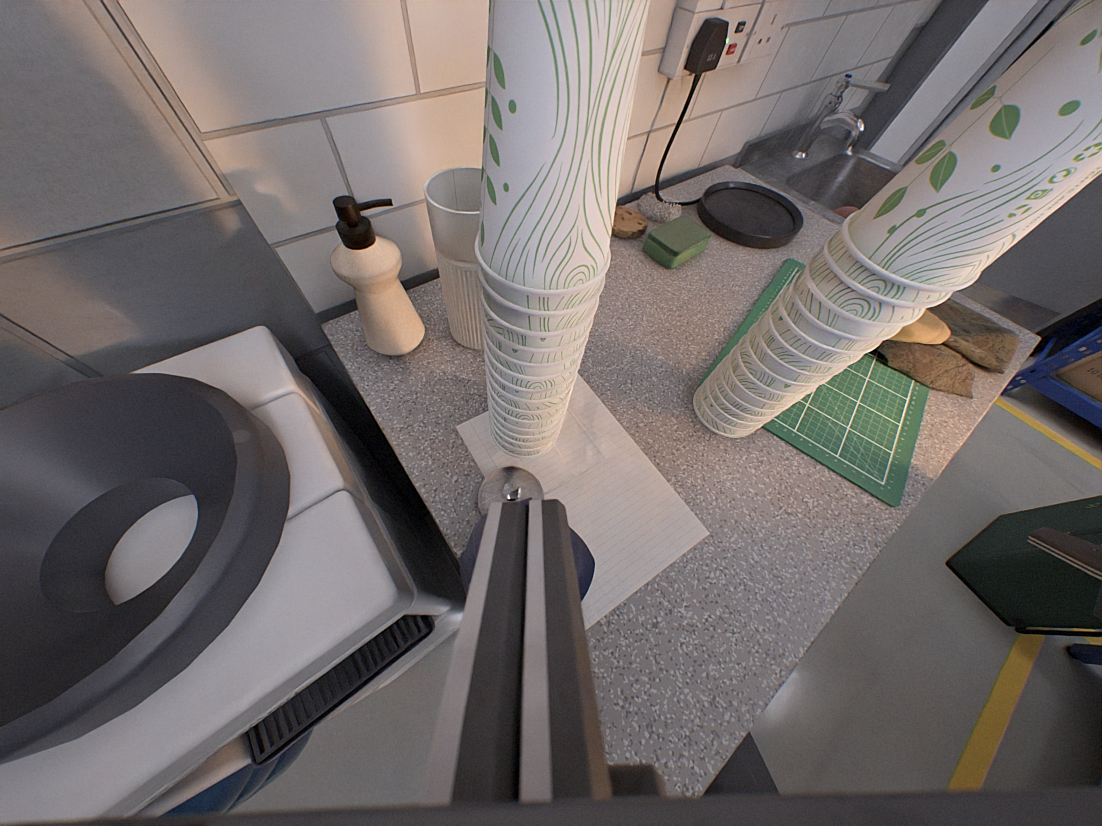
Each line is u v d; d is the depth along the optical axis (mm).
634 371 452
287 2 270
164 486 315
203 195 320
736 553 344
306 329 474
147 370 337
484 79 385
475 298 381
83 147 263
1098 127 146
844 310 241
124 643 200
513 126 133
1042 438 1557
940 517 1337
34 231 278
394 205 424
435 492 355
